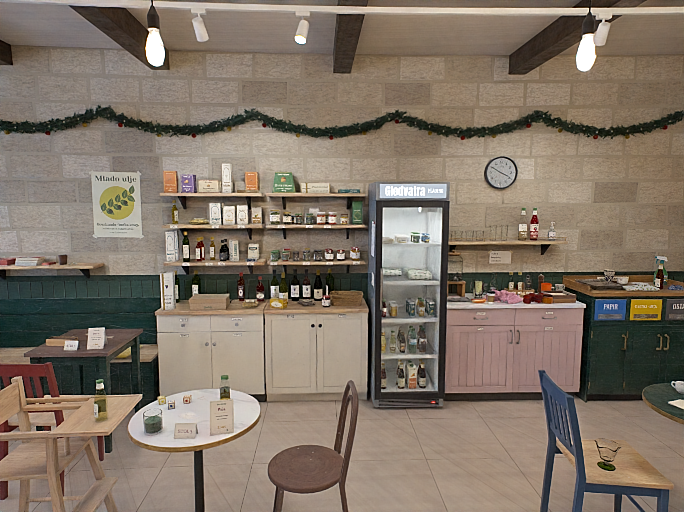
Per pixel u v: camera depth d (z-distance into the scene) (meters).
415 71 4.304
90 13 2.947
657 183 4.536
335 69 4.135
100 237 4.360
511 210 4.503
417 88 4.324
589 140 4.455
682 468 3.262
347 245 4.474
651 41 4.026
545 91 4.380
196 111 4.261
